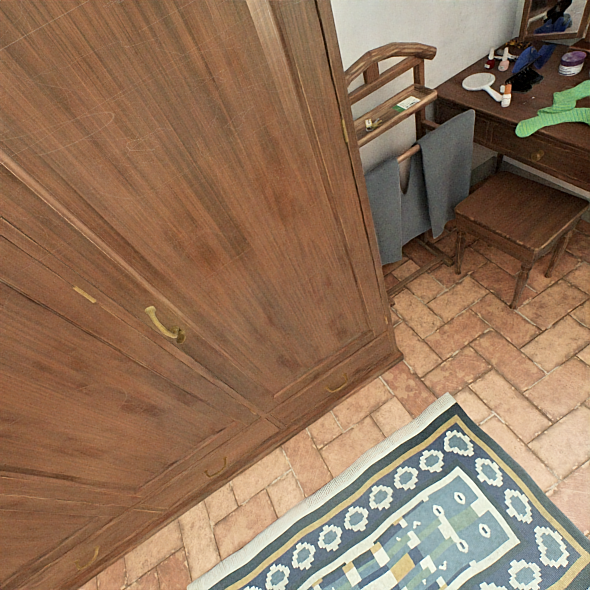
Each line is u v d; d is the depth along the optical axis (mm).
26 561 1154
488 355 1488
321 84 612
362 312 1194
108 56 453
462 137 1264
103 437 940
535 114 1162
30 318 629
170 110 526
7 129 451
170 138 551
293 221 781
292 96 607
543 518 1139
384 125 1143
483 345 1518
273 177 685
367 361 1453
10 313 604
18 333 635
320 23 551
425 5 1236
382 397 1523
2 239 526
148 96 501
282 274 874
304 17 533
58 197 533
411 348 1610
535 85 1249
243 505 1445
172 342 837
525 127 1145
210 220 678
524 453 1257
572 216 1234
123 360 806
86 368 762
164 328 747
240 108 573
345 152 729
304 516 1350
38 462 878
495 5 1371
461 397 1426
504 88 1268
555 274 1602
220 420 1187
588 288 1521
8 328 619
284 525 1353
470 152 1327
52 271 593
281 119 619
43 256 568
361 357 1401
